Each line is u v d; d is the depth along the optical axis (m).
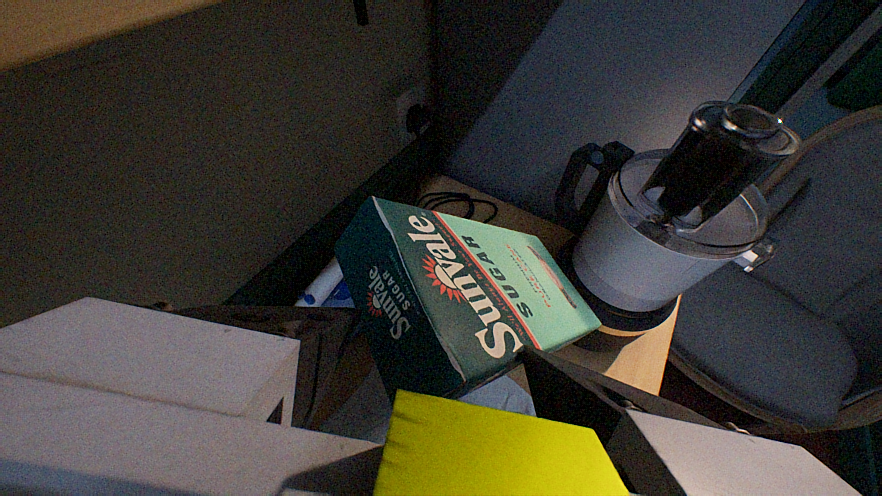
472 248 0.165
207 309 0.075
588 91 0.485
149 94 0.288
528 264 0.200
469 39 0.529
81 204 0.283
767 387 0.961
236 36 0.325
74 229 0.287
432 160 0.820
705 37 0.374
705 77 0.399
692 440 0.062
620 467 0.065
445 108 0.657
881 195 0.949
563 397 0.092
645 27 0.397
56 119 0.249
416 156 0.697
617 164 0.374
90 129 0.267
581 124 0.526
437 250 0.143
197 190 0.361
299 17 0.370
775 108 1.734
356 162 0.571
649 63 0.420
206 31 0.303
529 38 0.478
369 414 0.467
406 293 0.116
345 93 0.478
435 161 0.837
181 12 0.064
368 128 0.557
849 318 1.094
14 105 0.229
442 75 0.606
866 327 1.049
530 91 0.534
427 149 0.718
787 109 1.692
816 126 2.489
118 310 0.059
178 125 0.318
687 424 0.067
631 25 0.403
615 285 0.394
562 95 0.510
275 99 0.390
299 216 0.513
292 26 0.368
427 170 0.789
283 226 0.494
